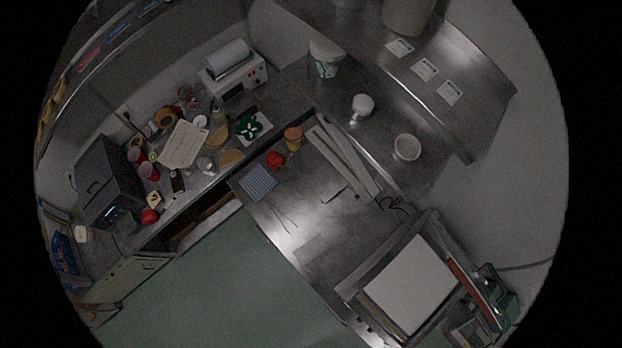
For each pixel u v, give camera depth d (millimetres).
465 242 904
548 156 346
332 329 1614
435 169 662
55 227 1018
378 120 712
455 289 819
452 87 395
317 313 1661
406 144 682
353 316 963
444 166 775
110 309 1342
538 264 470
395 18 463
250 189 1149
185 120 1296
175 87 1291
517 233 571
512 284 675
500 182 566
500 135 487
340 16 458
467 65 424
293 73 770
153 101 1237
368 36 437
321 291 1007
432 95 391
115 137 1178
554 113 269
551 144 320
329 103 731
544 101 292
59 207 1009
